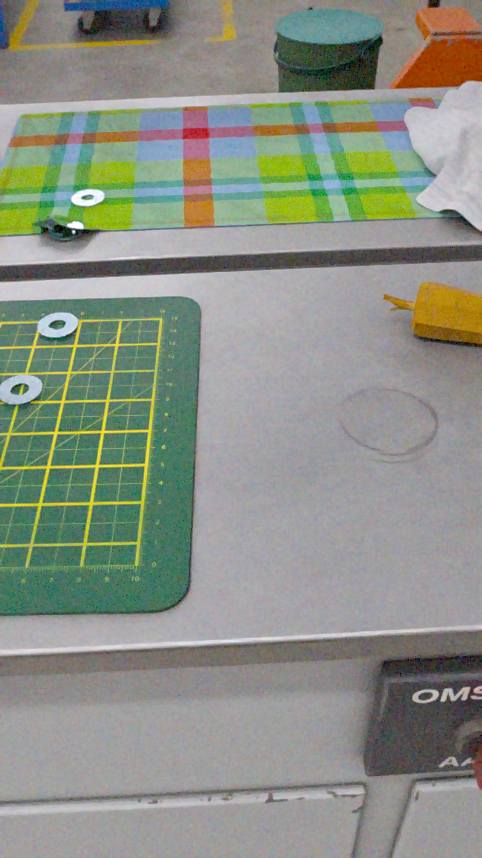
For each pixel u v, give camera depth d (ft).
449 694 1.314
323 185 2.088
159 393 1.505
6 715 1.375
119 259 1.867
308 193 2.061
